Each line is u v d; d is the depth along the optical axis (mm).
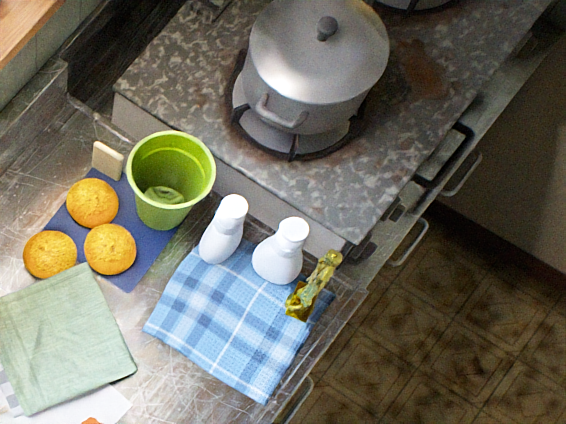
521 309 2179
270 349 1290
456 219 2211
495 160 2007
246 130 1401
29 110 1324
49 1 1174
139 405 1262
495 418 2089
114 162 1334
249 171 1382
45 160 1393
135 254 1319
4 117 1308
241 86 1429
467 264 2217
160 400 1264
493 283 2201
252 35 1308
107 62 1521
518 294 2192
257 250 1294
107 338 1281
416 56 1450
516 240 2152
